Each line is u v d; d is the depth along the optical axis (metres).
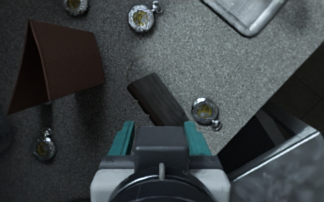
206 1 0.453
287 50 0.453
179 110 0.455
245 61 0.465
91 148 0.527
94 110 0.514
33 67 0.339
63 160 0.539
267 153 0.625
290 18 0.445
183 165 0.151
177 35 0.472
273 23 0.449
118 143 0.230
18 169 0.556
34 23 0.309
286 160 0.584
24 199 0.566
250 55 0.462
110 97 0.505
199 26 0.465
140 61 0.487
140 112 0.503
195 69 0.477
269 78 0.464
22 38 0.508
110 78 0.499
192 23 0.465
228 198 0.153
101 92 0.506
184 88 0.485
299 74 1.319
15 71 0.520
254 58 0.462
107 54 0.493
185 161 0.150
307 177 0.584
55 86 0.331
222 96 0.479
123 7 0.475
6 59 0.519
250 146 1.153
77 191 0.547
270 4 0.443
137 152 0.148
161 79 0.488
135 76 0.493
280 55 0.456
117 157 0.182
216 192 0.151
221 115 0.485
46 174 0.549
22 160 0.551
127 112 0.506
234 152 1.166
